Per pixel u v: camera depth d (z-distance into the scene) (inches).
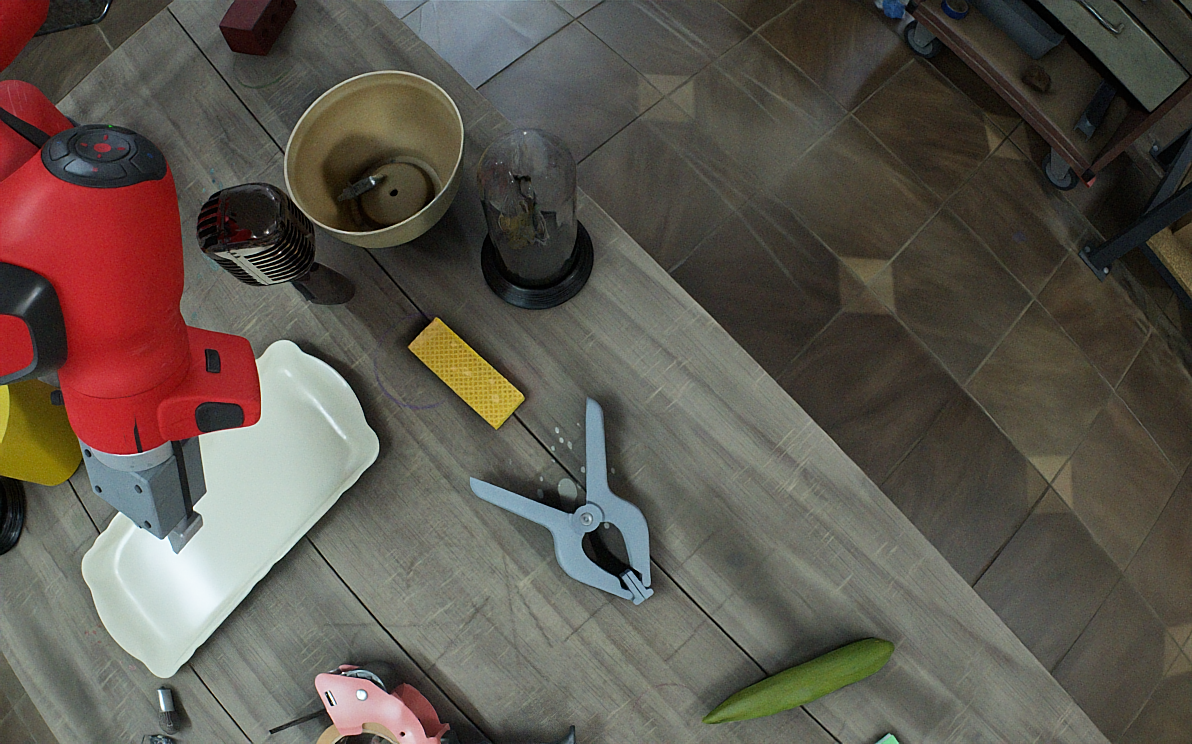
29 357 12.27
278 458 26.18
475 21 65.60
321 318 27.80
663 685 25.57
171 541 18.96
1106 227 65.30
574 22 66.24
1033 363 61.36
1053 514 58.36
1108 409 60.91
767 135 64.50
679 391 28.04
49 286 12.04
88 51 63.24
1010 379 60.86
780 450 27.78
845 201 63.53
